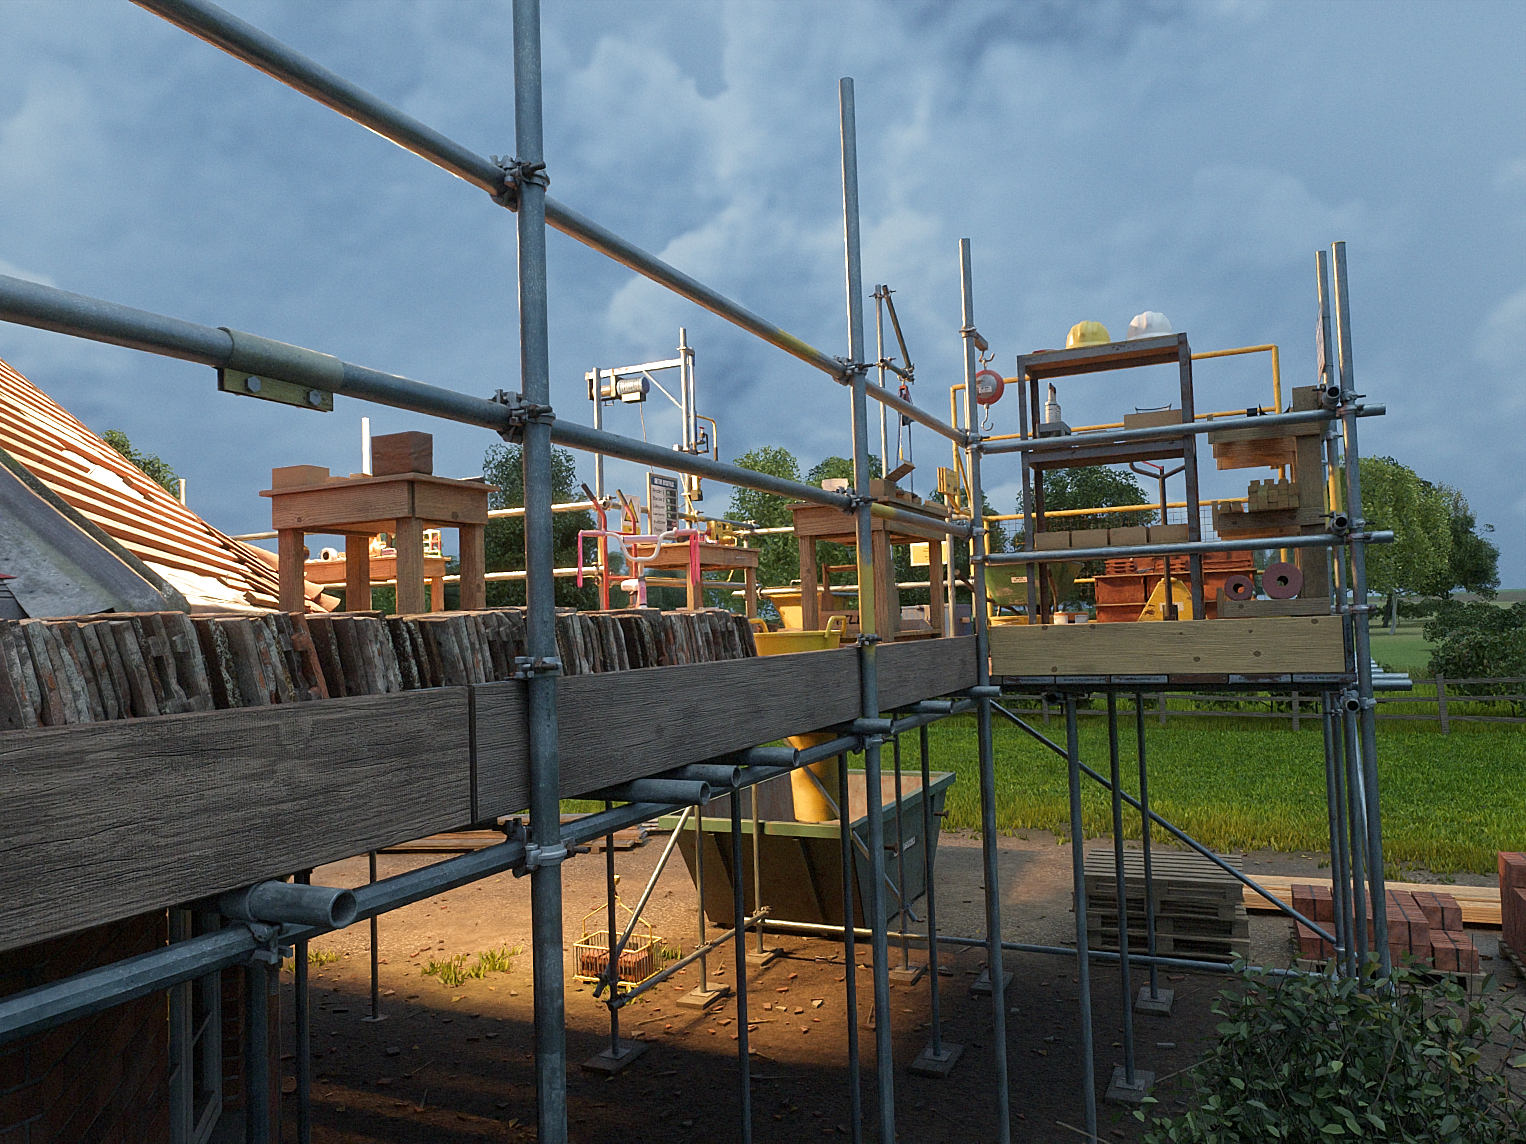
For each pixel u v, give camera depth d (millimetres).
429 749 1640
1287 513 4487
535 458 1858
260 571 4666
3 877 1083
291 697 1478
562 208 2048
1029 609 4755
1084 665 4603
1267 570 4519
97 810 1173
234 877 1323
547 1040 1811
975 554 4773
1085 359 4882
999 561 4785
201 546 4007
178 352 1310
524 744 1850
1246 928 7969
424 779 1627
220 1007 4106
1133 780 17102
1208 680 4389
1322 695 7051
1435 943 7628
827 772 8703
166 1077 3066
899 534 4532
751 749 2666
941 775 11318
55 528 2104
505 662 1933
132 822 1209
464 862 1719
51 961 2198
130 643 1284
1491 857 11203
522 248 1879
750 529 8897
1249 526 4548
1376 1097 2595
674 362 8262
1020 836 13092
